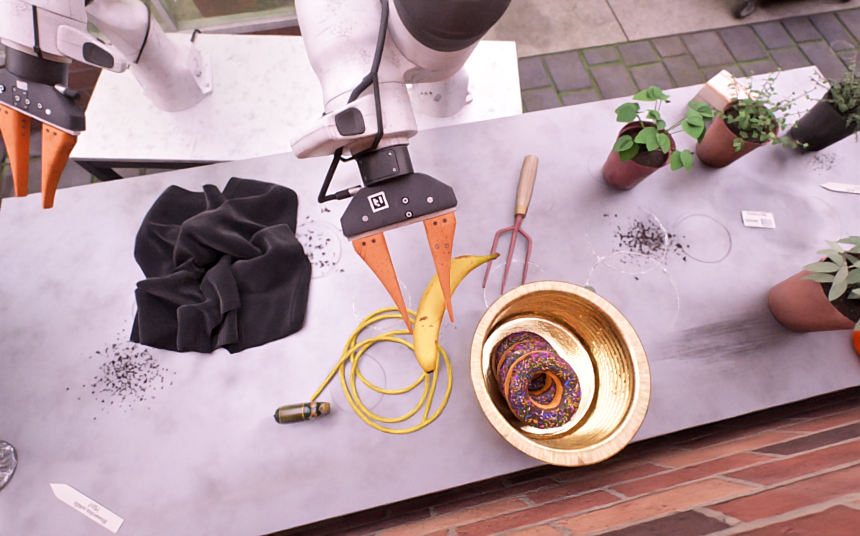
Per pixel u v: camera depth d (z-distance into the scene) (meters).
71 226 0.687
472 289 0.661
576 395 0.515
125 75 1.059
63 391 0.591
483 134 0.774
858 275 0.536
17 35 0.441
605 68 1.943
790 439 0.524
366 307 0.646
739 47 2.012
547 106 1.852
